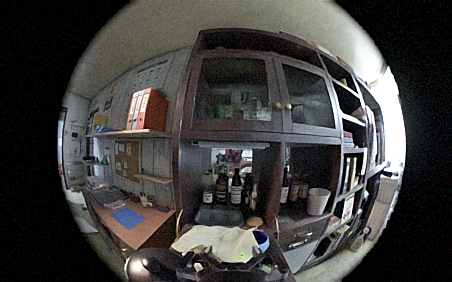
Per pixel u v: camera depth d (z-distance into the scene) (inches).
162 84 34.45
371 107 26.68
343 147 16.71
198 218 20.16
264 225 18.18
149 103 23.03
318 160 25.60
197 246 9.64
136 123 21.81
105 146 33.35
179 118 17.60
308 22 15.82
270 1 10.79
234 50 18.48
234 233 14.79
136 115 21.95
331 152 20.23
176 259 4.24
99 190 19.03
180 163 17.70
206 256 3.72
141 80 35.08
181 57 35.19
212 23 23.51
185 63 34.84
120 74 35.45
